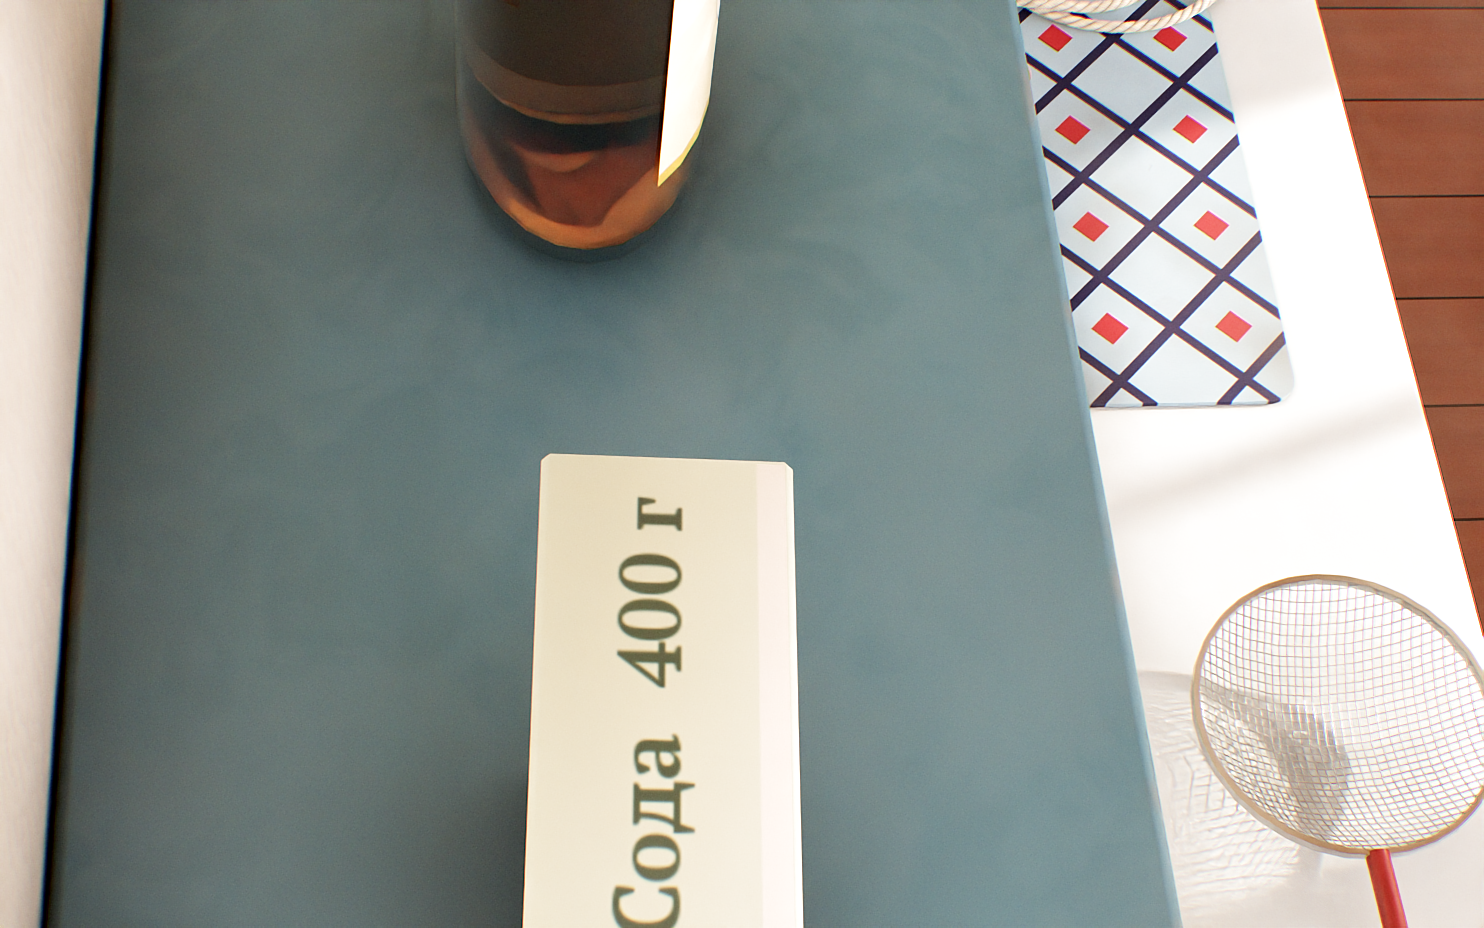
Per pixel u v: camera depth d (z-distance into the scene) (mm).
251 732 447
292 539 468
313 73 528
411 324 496
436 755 448
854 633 469
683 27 454
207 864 433
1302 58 1392
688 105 479
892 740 458
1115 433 1248
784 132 531
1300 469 1246
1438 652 1198
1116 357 1269
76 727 444
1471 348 2301
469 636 461
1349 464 1251
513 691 456
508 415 487
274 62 528
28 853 417
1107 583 480
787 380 498
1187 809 1142
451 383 490
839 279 512
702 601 344
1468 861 1141
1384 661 1192
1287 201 1337
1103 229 1312
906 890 442
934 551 480
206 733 446
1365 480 1246
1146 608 1196
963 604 474
